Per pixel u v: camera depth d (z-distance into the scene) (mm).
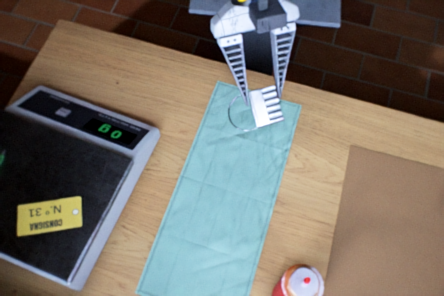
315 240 839
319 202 869
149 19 2127
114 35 1027
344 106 957
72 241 729
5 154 790
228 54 718
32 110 858
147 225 847
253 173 891
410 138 927
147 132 872
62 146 798
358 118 945
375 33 2106
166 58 1003
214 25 672
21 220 741
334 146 918
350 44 2079
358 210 863
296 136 927
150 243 833
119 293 797
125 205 863
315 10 1041
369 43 2082
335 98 965
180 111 948
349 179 888
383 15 2150
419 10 2164
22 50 2048
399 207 866
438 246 836
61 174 776
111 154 792
